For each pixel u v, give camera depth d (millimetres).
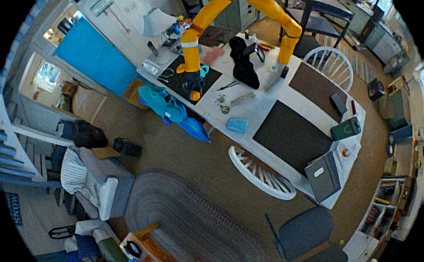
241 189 1318
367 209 771
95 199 1115
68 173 991
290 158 627
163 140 1639
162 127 1688
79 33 553
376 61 1160
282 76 733
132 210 1474
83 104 2470
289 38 547
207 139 968
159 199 1448
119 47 1046
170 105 733
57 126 1314
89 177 1250
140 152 1670
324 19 916
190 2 2665
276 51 807
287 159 630
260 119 714
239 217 1240
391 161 673
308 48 1361
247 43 872
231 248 1139
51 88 1994
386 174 724
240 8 1344
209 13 381
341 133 499
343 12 499
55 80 2085
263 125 700
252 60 821
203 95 818
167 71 942
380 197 680
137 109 1871
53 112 1165
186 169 1488
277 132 675
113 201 1260
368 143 1026
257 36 1798
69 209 1275
